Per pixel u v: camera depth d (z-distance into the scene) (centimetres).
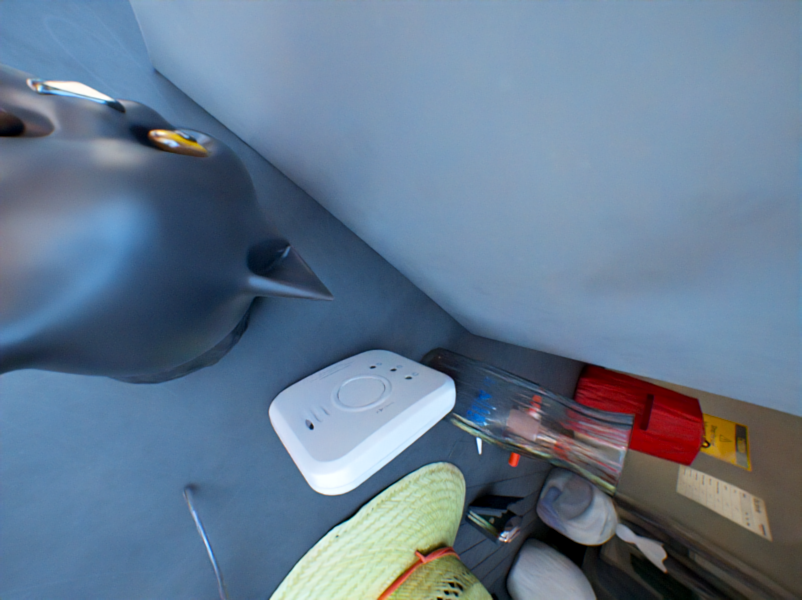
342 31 6.8
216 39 8.5
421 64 6.9
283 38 7.6
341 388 18.0
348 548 23.7
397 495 28.8
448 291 24.7
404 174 12.2
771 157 5.1
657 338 14.5
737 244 7.0
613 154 6.7
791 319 8.7
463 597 24.2
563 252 12.0
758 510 136.6
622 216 8.5
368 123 10.1
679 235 7.8
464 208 12.6
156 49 10.1
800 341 9.5
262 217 7.1
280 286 5.9
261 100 11.0
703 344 12.6
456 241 15.8
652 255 9.2
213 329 5.4
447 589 24.7
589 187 8.2
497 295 20.4
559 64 5.4
